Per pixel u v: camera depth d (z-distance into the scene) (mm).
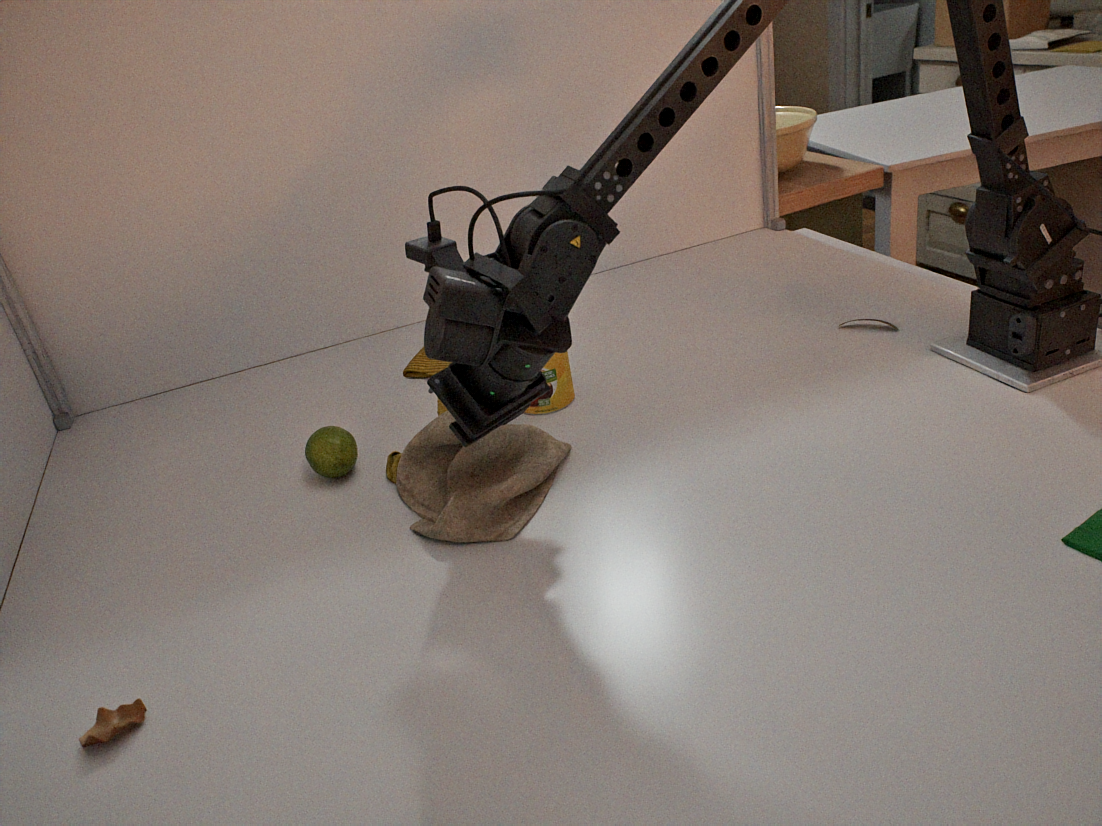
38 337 1196
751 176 1513
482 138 1319
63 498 1038
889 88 5264
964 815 515
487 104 1302
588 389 1088
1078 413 876
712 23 669
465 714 643
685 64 716
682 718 609
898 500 794
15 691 741
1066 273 920
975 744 556
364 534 874
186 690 710
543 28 1290
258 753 639
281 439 1092
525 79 1309
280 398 1205
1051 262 900
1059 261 909
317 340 1344
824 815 528
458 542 838
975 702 585
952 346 1025
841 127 2225
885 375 1006
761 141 1490
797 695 612
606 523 829
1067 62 2594
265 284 1284
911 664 622
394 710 657
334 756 626
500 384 783
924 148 1919
